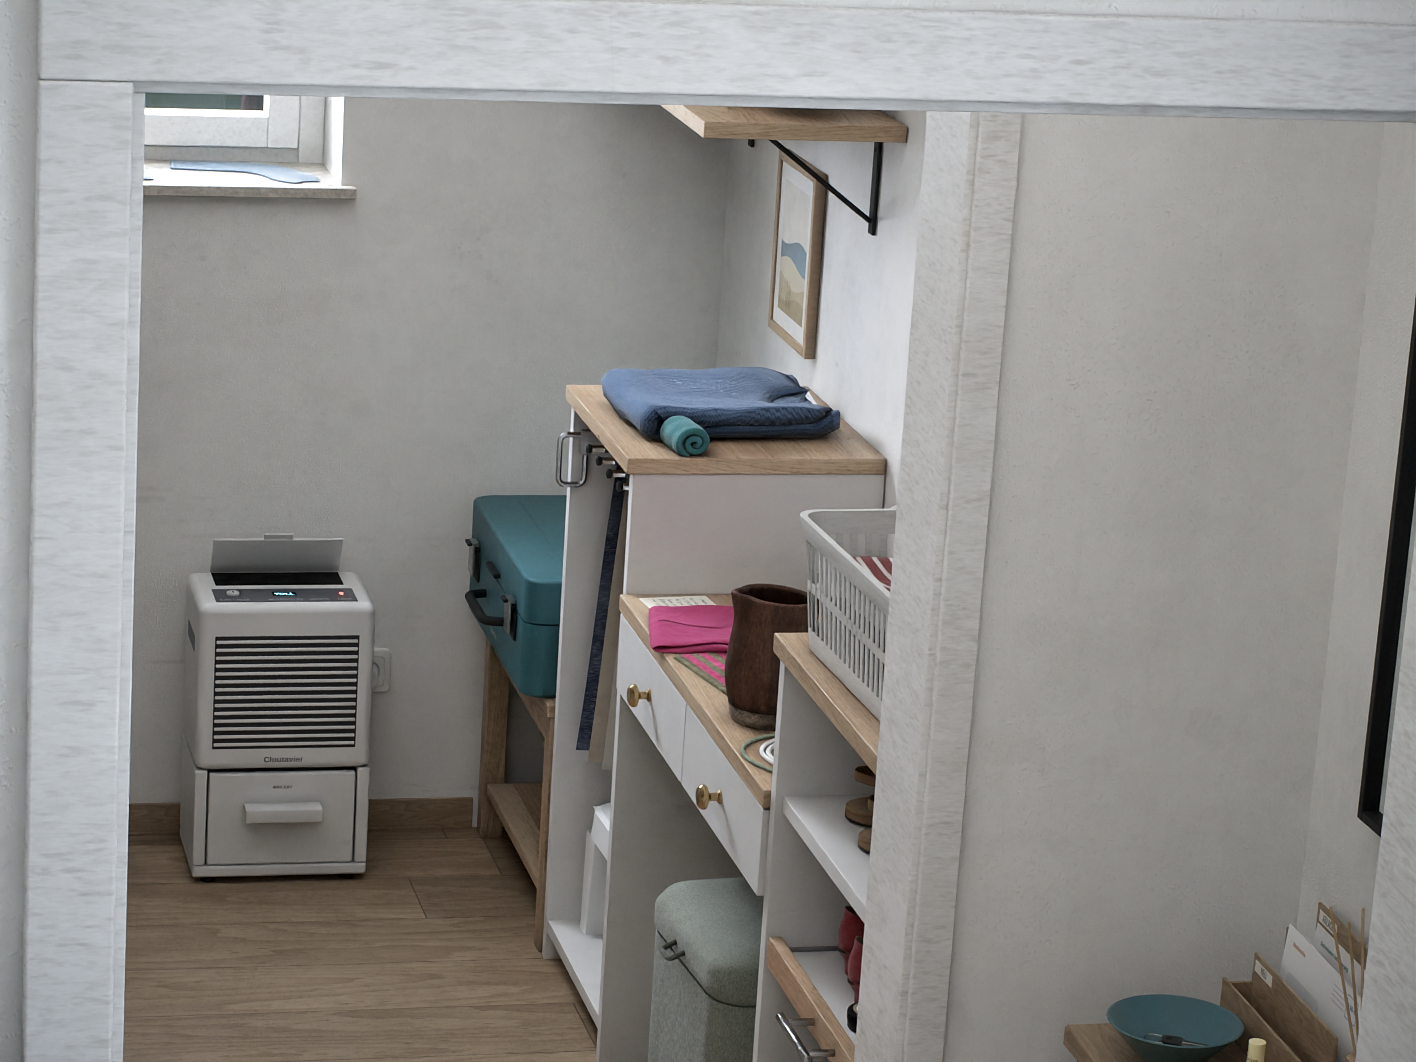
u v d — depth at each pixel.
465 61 2.271
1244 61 2.382
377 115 6.550
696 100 2.323
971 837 4.113
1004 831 4.120
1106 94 2.367
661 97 2.317
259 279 6.580
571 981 6.258
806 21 2.311
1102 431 4.020
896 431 5.725
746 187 6.595
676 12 2.292
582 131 6.639
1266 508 4.087
